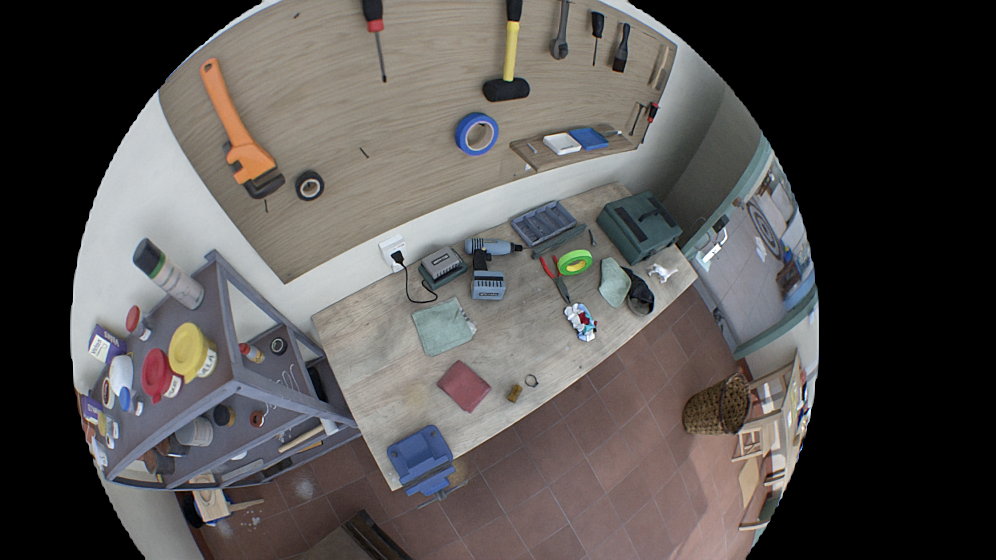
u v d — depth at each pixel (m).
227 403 0.831
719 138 1.092
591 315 1.016
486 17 0.353
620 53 0.461
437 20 0.337
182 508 1.331
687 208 1.793
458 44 0.408
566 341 0.982
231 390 0.460
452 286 1.052
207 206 0.452
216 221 0.497
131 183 0.254
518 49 0.455
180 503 1.343
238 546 1.377
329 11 0.236
